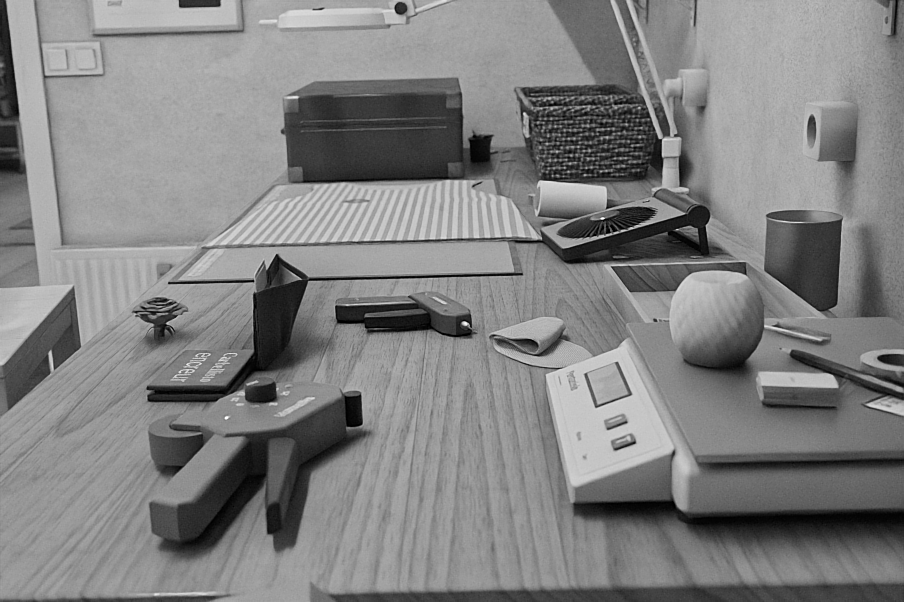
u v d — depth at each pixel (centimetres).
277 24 212.4
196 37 290.4
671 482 74.1
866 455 69.9
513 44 289.9
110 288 296.0
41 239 302.6
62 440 91.2
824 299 123.2
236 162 298.3
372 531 73.5
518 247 161.5
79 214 302.2
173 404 99.1
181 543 72.6
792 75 153.9
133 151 297.9
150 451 84.8
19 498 80.2
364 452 86.9
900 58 115.6
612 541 71.2
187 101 294.5
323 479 82.0
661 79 256.6
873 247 124.6
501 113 294.3
